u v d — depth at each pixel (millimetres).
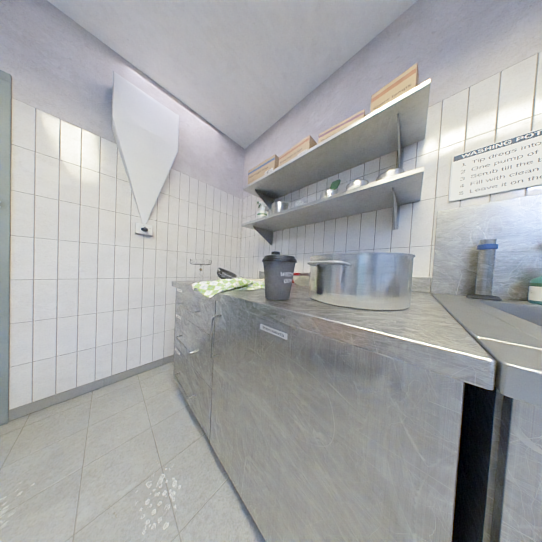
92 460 569
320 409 272
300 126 1104
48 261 755
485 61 559
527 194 498
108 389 898
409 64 702
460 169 588
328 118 962
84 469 544
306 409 291
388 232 745
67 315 806
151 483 513
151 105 923
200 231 1284
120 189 925
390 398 205
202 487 507
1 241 659
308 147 793
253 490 390
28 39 687
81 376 853
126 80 844
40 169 726
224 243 1453
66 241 791
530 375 127
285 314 304
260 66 925
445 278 612
